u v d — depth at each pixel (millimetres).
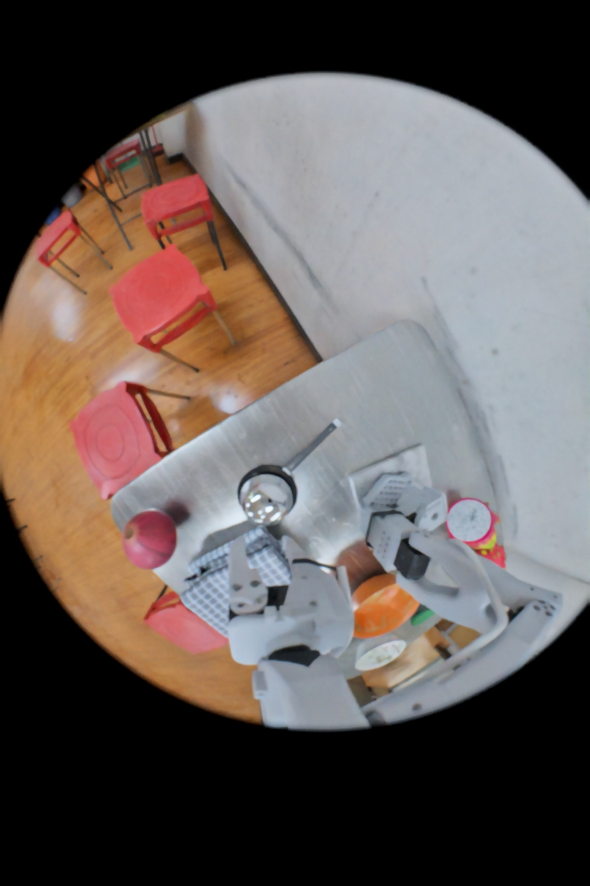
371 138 160
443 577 313
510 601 63
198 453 220
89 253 655
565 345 150
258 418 243
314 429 261
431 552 127
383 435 288
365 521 218
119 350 757
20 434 450
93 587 512
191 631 367
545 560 265
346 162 227
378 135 149
